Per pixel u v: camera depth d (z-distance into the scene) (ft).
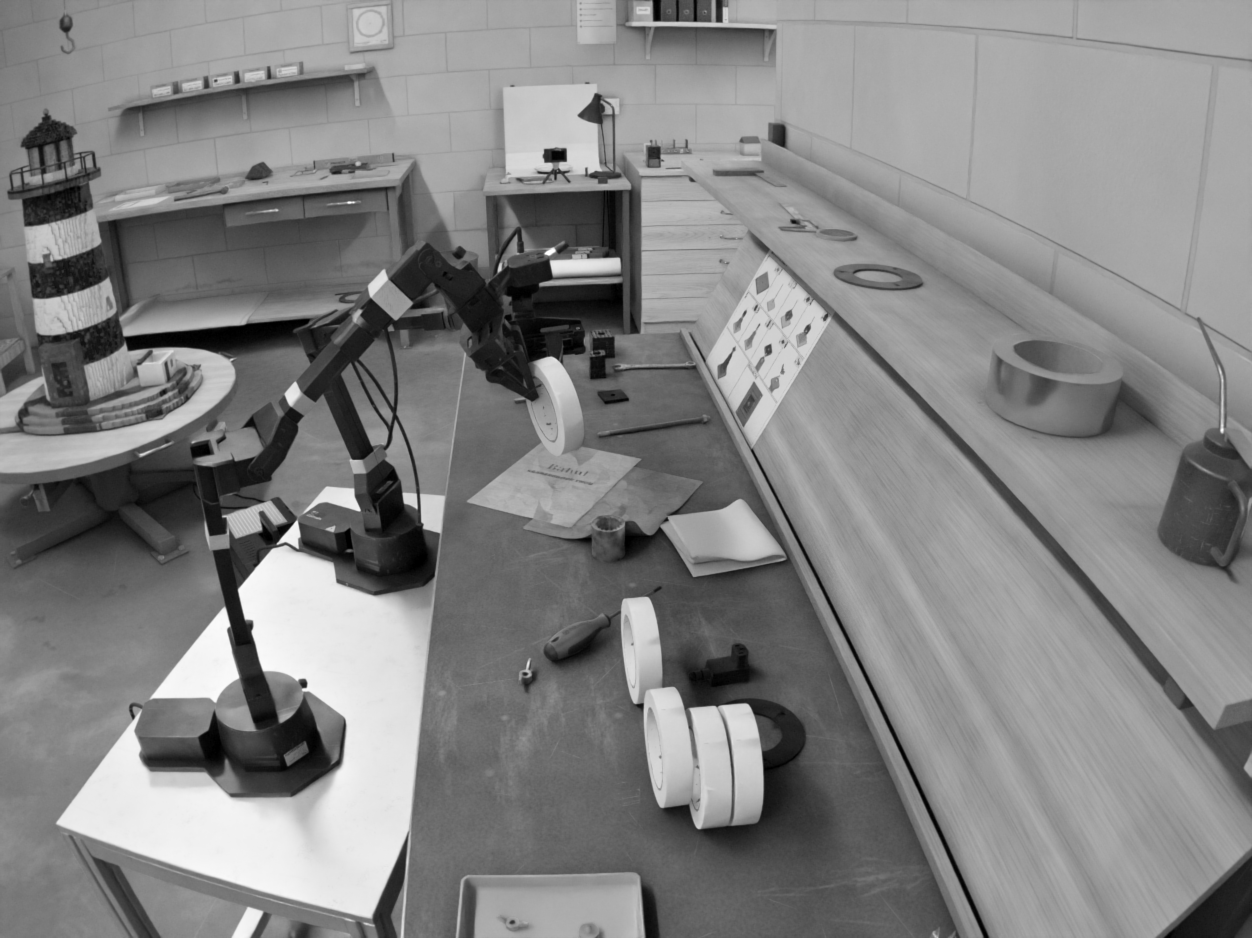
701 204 14.244
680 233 14.440
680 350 6.573
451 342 15.308
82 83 14.207
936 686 2.975
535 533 4.372
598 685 3.392
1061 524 1.852
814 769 2.966
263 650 4.465
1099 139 2.523
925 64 3.736
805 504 4.317
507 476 4.883
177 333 16.519
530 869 2.620
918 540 3.395
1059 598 2.594
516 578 4.036
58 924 5.073
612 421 5.496
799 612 3.769
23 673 7.494
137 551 9.500
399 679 4.287
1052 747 2.380
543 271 3.358
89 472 8.253
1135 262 2.437
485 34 14.818
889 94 4.200
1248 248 1.910
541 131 15.518
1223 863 1.692
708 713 2.707
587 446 5.199
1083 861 2.089
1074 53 2.563
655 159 14.430
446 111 15.400
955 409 2.372
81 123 14.563
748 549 4.125
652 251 14.541
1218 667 1.367
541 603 3.866
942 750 2.814
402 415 12.643
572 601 3.876
